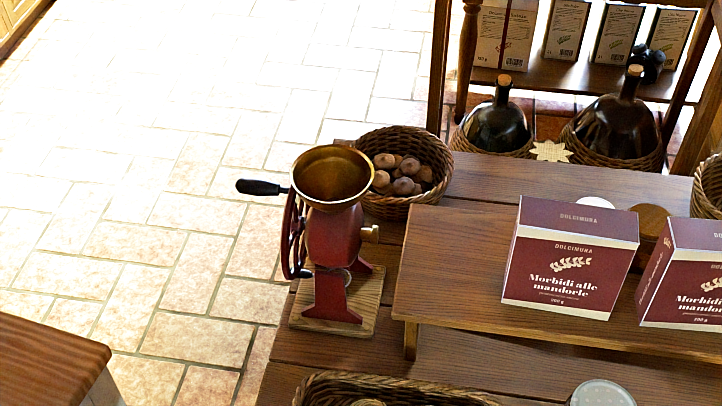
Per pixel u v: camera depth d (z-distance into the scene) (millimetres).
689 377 1140
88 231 2386
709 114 1996
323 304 1165
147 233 2379
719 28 1966
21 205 2465
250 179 1068
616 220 946
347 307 1168
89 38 3131
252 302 2192
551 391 1124
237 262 2296
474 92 2868
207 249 2332
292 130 2720
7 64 3004
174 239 2361
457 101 2662
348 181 1077
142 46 3087
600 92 2594
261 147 2657
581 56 2739
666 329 1034
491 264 1115
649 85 2619
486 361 1160
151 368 2041
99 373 1034
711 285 958
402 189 1344
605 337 1026
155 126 2737
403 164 1388
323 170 1079
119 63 3006
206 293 2215
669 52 2623
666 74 2663
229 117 2772
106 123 2751
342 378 1084
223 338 2107
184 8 3284
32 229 2393
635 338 1024
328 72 2959
